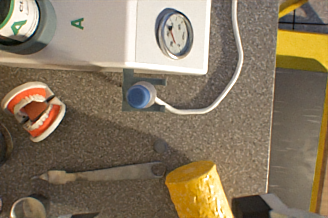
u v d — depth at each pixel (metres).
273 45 0.542
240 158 0.555
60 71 0.541
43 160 0.551
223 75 0.545
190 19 0.453
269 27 0.540
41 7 0.341
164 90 0.545
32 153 0.550
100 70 0.493
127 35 0.376
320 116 1.187
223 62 0.543
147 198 0.558
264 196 0.107
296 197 1.207
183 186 0.474
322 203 0.615
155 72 0.480
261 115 0.551
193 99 0.547
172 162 0.554
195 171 0.499
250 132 0.552
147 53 0.400
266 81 0.547
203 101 0.547
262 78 0.546
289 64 1.273
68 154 0.551
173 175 0.515
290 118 1.186
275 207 0.097
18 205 0.536
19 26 0.309
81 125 0.548
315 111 1.185
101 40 0.375
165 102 0.547
